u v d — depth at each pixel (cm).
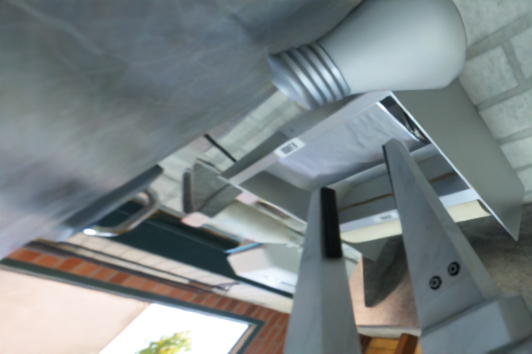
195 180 55.2
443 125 28.4
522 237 47.4
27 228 11.3
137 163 14.0
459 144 30.6
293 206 44.9
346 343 7.7
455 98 31.8
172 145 15.9
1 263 131.6
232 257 81.8
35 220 11.0
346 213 47.0
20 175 6.5
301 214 45.7
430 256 6.7
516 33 28.5
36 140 5.6
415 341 235.0
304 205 46.4
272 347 218.8
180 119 11.7
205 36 6.4
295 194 45.5
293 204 44.9
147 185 37.2
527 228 48.2
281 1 7.4
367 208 43.8
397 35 12.0
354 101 23.8
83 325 343.3
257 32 8.4
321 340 7.1
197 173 55.7
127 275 163.4
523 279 41.3
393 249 63.5
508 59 30.8
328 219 9.2
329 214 9.3
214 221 59.2
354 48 11.6
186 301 182.5
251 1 6.3
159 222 129.9
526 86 33.2
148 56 5.5
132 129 8.8
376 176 51.7
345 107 24.5
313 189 43.8
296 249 79.0
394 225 42.9
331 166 36.7
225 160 55.0
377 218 41.2
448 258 6.5
